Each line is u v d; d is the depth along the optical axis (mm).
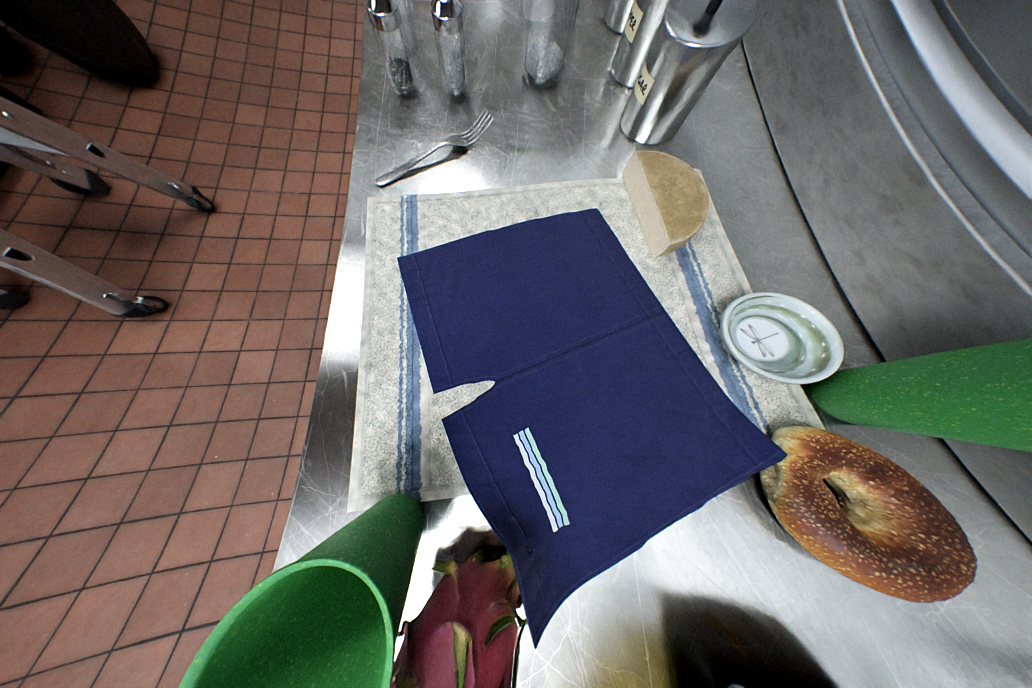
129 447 1077
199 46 1744
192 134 1556
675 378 257
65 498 1035
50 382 1151
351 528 157
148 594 951
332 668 150
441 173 345
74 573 975
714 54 284
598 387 253
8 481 1055
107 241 1343
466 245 303
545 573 203
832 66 316
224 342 1203
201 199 1357
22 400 1132
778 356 258
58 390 1141
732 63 400
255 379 1154
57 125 1078
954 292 243
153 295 1267
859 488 217
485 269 293
